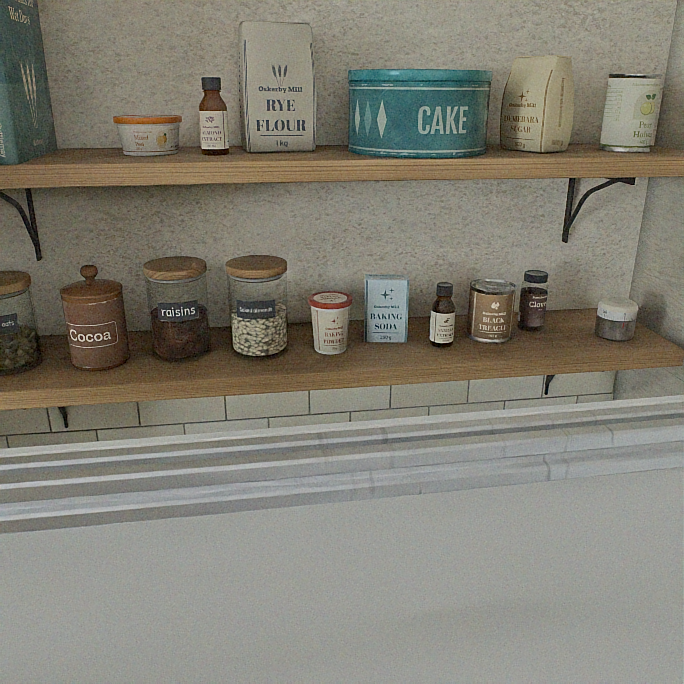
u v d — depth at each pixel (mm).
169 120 875
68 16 926
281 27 882
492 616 302
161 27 951
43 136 903
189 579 265
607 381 1287
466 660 309
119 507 226
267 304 958
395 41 1008
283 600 277
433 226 1126
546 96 905
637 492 289
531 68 927
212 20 958
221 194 1050
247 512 258
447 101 844
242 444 241
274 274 948
